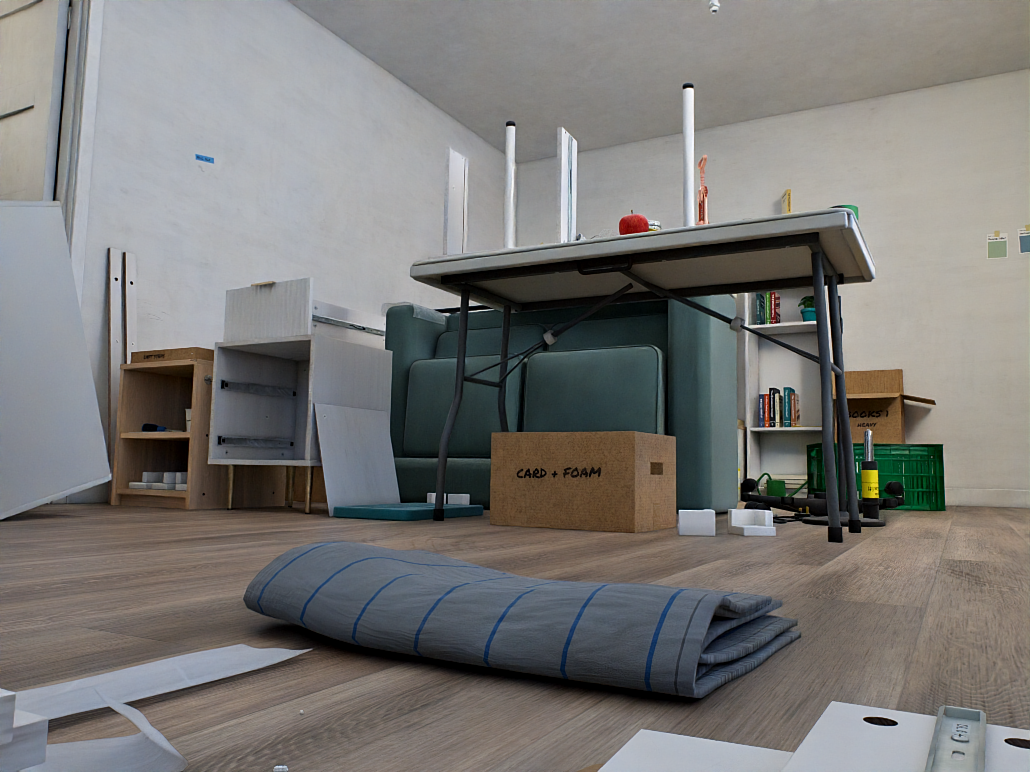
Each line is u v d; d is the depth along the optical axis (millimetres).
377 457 2715
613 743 445
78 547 1423
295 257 3981
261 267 3783
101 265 3074
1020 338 4405
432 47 4411
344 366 2648
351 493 2553
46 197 3005
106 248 3095
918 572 1280
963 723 372
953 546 1786
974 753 331
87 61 3039
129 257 3159
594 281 2440
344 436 2596
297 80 4038
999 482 4382
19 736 270
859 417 4420
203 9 3542
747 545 1714
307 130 4088
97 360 3046
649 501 2095
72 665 594
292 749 426
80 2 3069
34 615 785
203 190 3506
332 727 463
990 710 522
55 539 1563
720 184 5294
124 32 3197
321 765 404
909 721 377
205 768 397
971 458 4456
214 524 2037
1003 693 564
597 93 4911
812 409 4857
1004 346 4437
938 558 1511
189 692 529
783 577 1186
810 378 4881
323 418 2531
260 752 421
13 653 628
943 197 4657
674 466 2266
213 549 1431
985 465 4422
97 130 3080
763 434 4978
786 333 4975
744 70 4599
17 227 2047
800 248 2045
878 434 4366
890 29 4150
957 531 2299
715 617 667
